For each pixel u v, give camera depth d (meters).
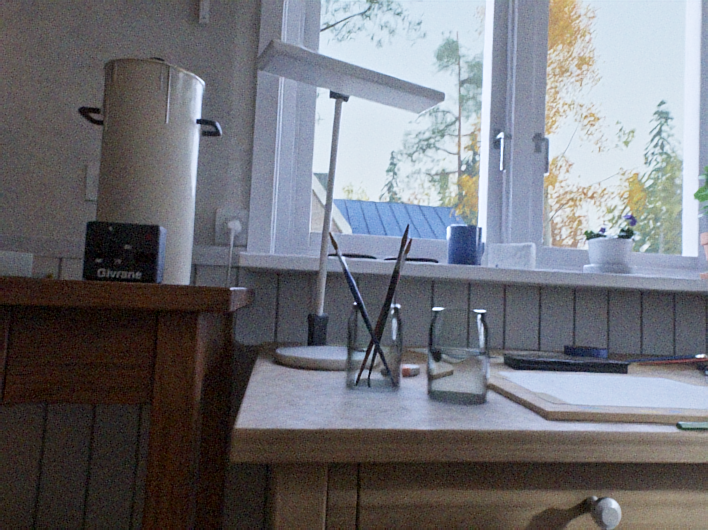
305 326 1.135
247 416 0.448
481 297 1.206
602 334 1.250
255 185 1.124
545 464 0.501
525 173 1.373
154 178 0.737
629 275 1.061
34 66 1.077
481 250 1.080
